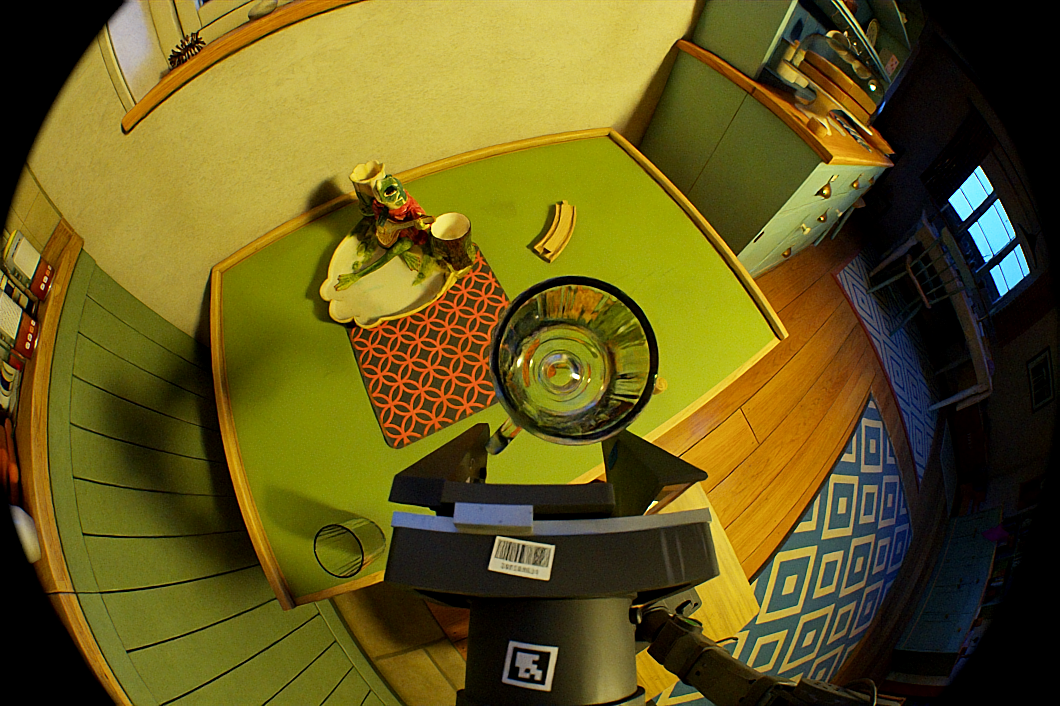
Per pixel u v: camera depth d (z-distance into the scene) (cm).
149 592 16.2
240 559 44.4
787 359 121.9
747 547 91.9
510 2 34.3
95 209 16.1
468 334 50.2
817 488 101.1
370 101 42.7
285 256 52.9
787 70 49.3
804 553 90.1
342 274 49.9
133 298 35.4
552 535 8.7
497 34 40.3
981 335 70.3
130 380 31.5
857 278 156.0
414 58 38.9
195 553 32.5
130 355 32.7
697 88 57.0
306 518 38.0
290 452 41.1
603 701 5.3
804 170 45.8
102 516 14.1
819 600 81.0
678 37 49.2
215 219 41.8
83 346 18.7
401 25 31.7
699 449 104.2
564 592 7.4
